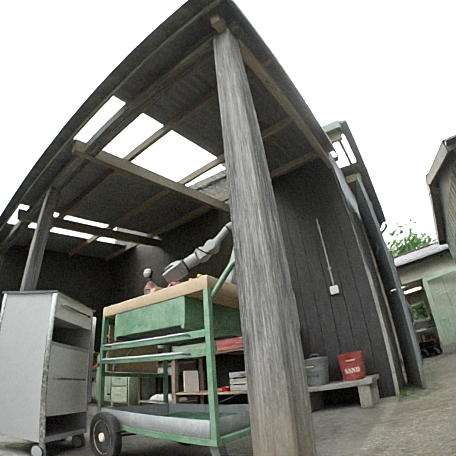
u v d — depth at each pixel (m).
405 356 2.654
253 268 0.766
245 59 1.783
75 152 2.296
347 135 3.800
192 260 1.519
